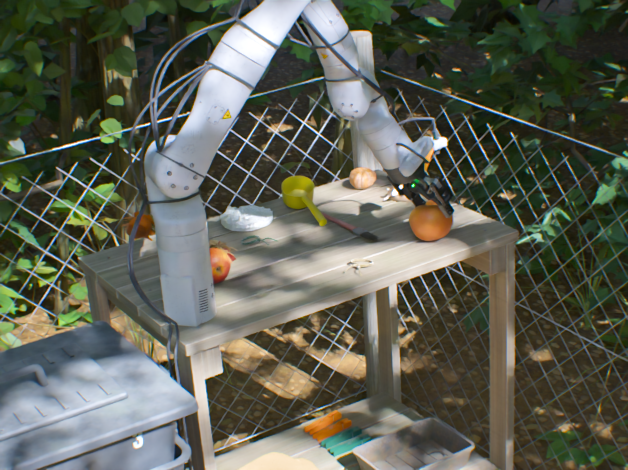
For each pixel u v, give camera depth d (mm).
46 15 2920
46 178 3732
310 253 2461
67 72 3734
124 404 2061
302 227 2589
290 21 2073
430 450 2795
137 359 2209
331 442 2845
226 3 3367
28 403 2057
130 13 3261
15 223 3195
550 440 3142
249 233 2581
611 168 3333
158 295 2330
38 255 4153
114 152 3953
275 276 2373
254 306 2256
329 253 2454
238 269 2414
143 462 2069
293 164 4831
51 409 2034
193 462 2284
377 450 2765
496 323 2584
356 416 2967
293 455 2828
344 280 2330
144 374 2154
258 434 3316
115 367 2186
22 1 3251
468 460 2747
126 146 3770
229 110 2081
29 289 3919
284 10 2052
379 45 3556
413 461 2759
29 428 1989
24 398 2074
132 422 2004
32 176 3982
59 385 2110
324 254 2452
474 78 3209
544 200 3438
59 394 2080
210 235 2584
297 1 2056
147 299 2153
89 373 2144
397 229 2541
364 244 2482
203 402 2193
